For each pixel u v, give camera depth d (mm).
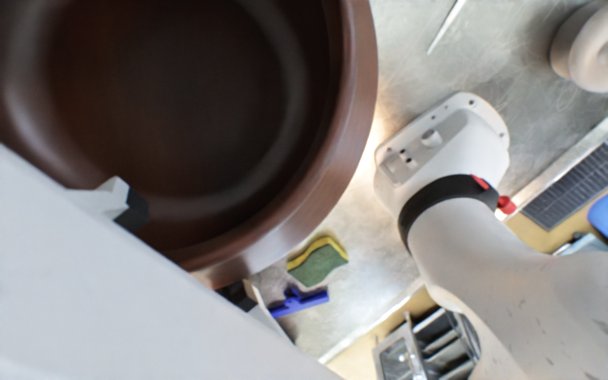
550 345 153
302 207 120
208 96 172
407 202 375
